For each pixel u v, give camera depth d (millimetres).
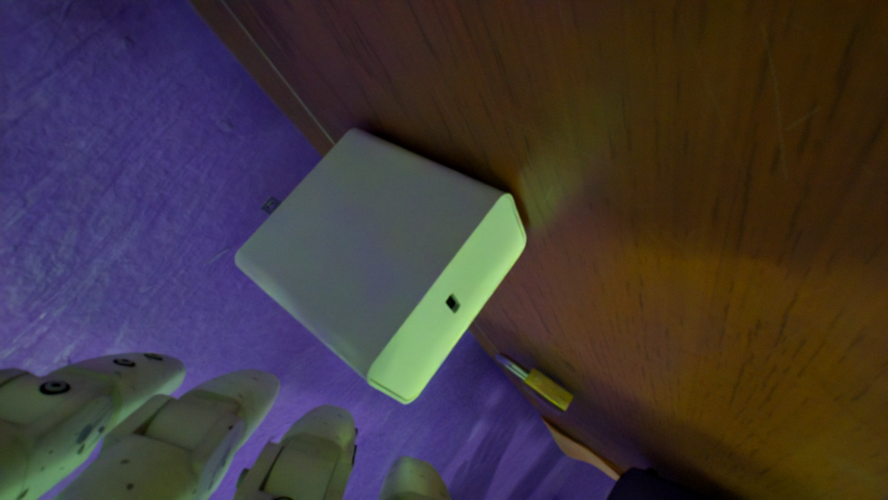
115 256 208
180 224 224
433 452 524
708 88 64
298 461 72
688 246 97
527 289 199
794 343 101
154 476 60
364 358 112
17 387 67
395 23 99
